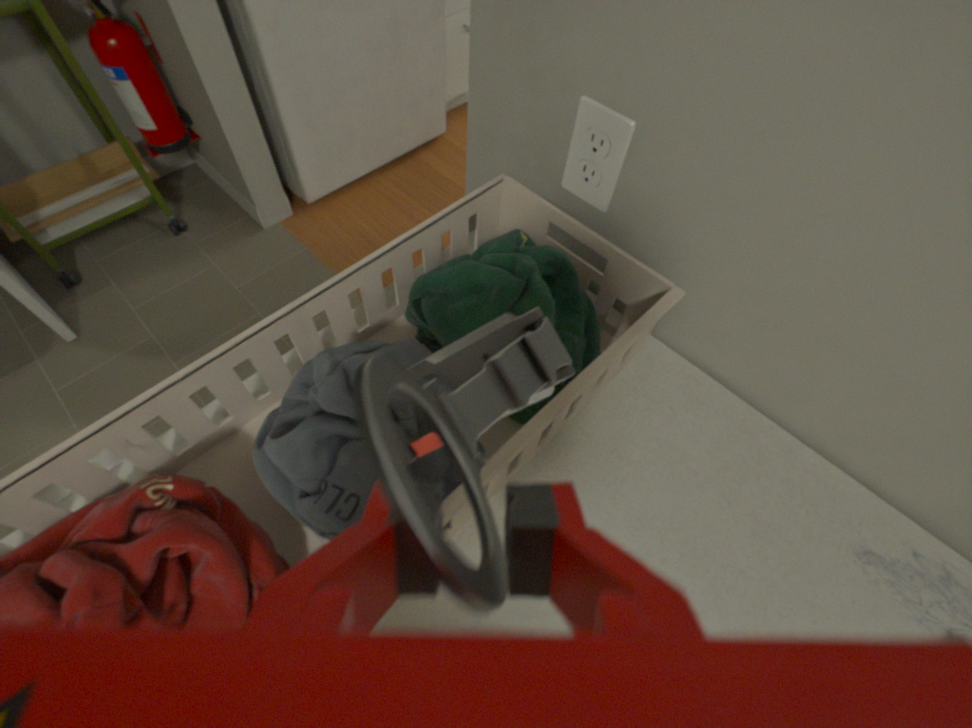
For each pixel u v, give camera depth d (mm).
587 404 580
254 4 1328
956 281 372
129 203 1703
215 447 535
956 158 332
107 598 330
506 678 52
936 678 52
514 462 534
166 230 1848
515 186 600
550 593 95
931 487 486
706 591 471
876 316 429
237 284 1711
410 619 452
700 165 466
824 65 355
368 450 79
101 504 386
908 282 396
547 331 180
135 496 380
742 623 457
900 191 365
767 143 412
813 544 498
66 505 501
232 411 521
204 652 55
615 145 516
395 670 53
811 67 361
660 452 549
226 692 51
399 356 464
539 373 171
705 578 478
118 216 1681
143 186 1754
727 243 493
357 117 1790
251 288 1702
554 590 93
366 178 2045
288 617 69
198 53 1346
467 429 146
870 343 447
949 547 500
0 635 58
